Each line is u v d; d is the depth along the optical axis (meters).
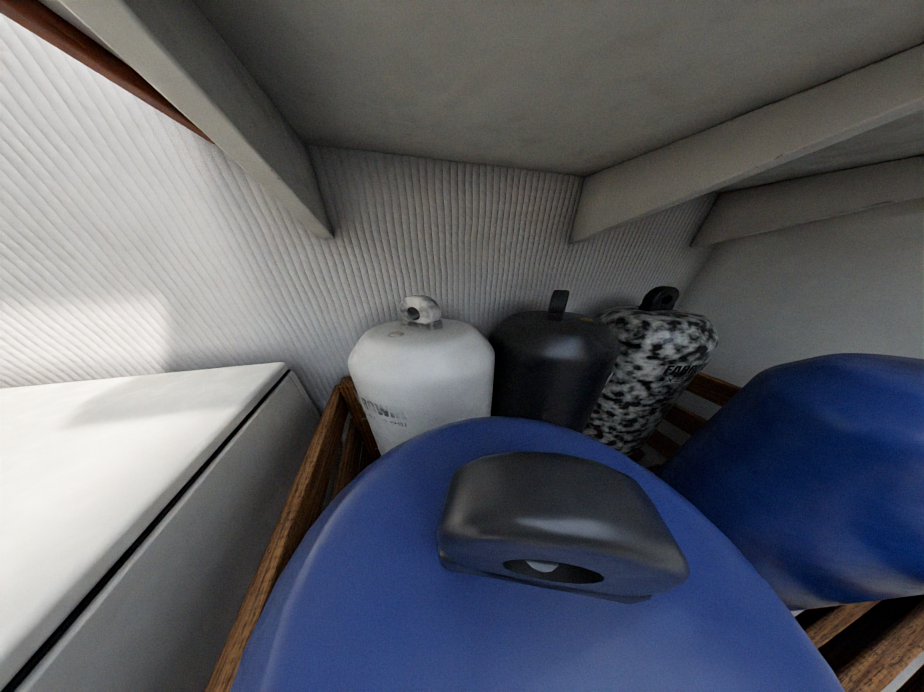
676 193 0.224
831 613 0.281
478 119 0.186
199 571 0.165
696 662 0.052
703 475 0.284
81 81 0.182
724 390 0.426
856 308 0.330
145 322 0.286
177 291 0.276
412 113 0.179
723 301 0.464
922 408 0.159
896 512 0.168
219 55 0.111
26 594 0.103
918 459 0.155
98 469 0.162
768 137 0.167
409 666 0.051
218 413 0.220
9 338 0.261
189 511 0.165
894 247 0.298
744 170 0.180
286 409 0.309
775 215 0.340
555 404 0.322
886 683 0.181
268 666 0.055
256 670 0.058
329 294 0.323
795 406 0.206
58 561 0.114
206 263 0.268
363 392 0.261
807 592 0.236
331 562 0.070
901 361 0.204
